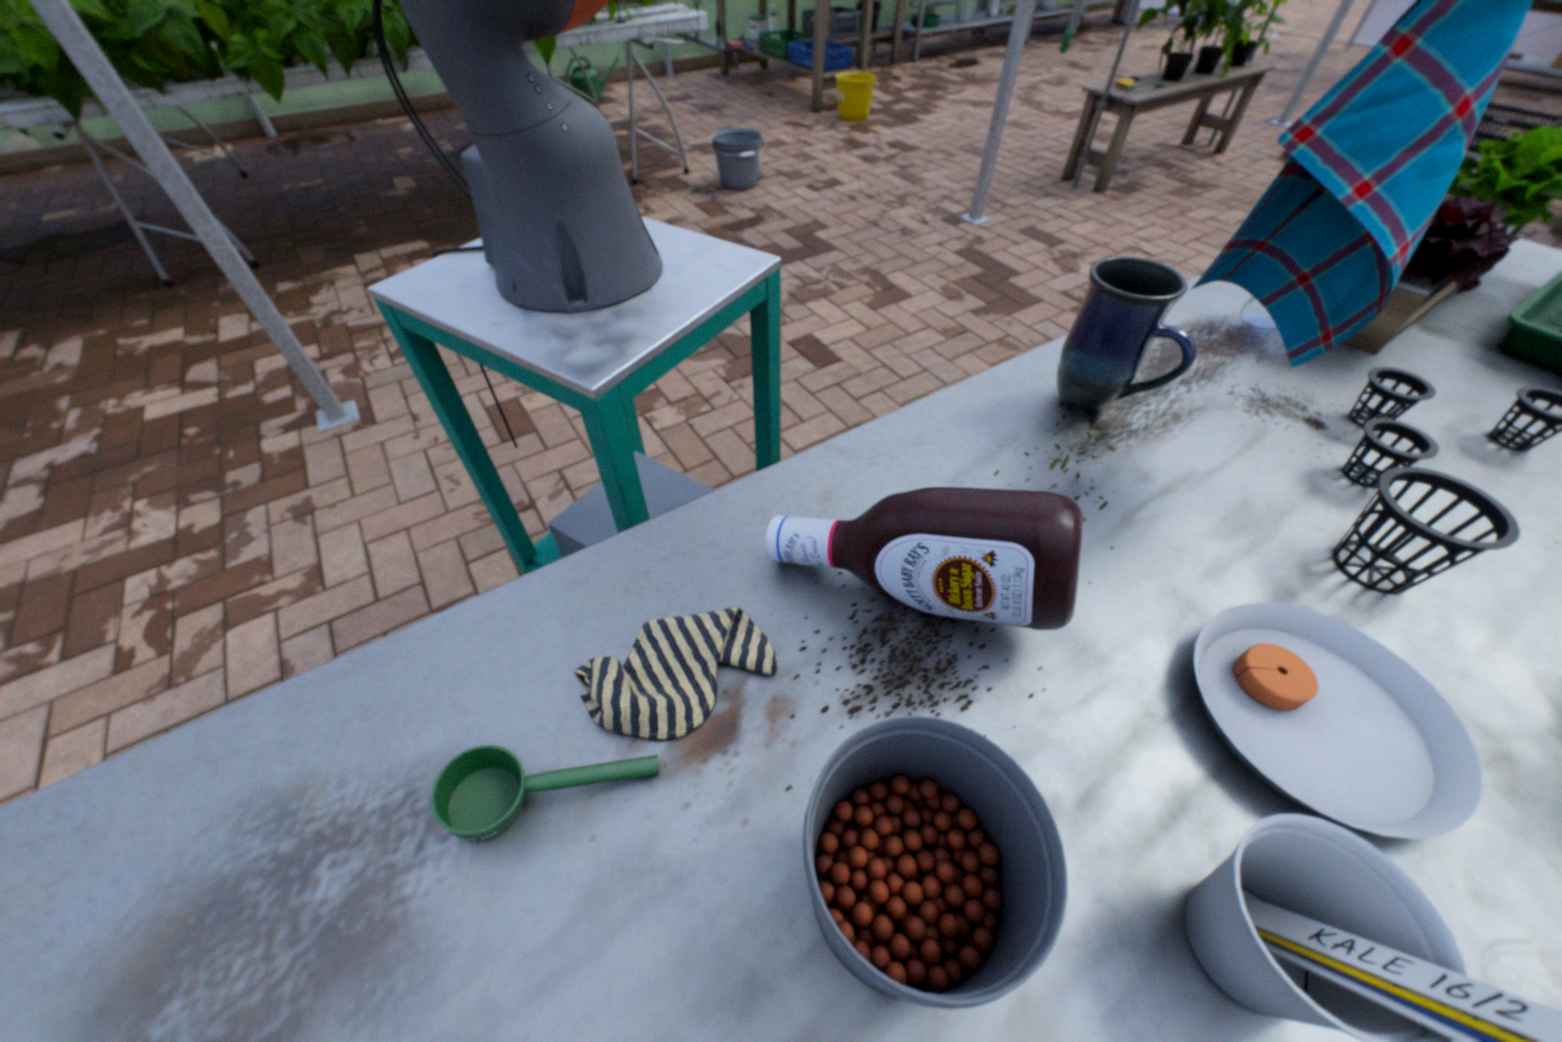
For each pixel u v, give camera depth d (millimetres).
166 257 2822
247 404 2062
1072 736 423
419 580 1558
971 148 3850
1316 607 496
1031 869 299
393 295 844
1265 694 428
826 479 598
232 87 2236
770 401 1090
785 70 5257
